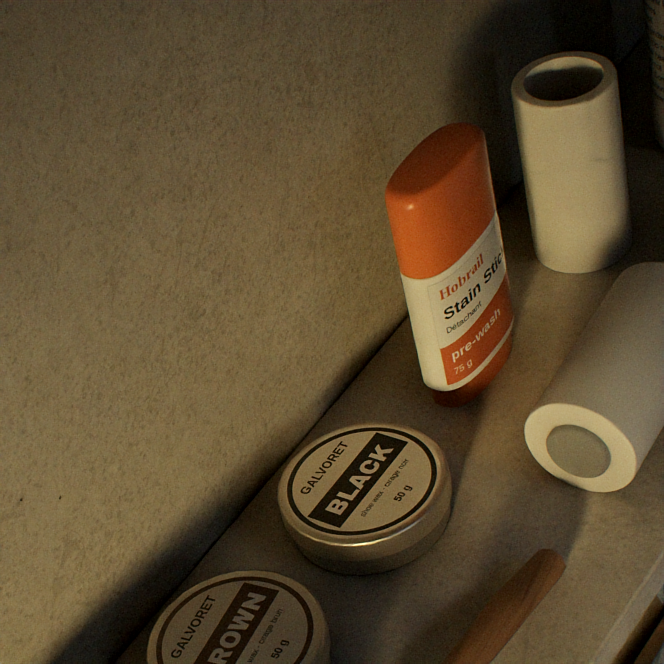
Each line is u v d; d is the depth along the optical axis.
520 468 0.765
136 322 0.697
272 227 0.754
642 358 0.727
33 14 0.604
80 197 0.649
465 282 0.762
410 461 0.752
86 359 0.678
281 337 0.783
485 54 0.859
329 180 0.779
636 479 0.742
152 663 0.706
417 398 0.817
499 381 0.811
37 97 0.616
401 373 0.833
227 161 0.715
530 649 0.690
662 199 0.878
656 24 0.851
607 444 0.716
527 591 0.685
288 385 0.799
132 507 0.729
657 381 0.726
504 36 0.869
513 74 0.887
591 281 0.846
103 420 0.697
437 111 0.837
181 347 0.725
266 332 0.773
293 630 0.698
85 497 0.702
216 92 0.697
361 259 0.819
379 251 0.830
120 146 0.659
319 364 0.815
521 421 0.787
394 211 0.729
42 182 0.631
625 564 0.709
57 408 0.672
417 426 0.803
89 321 0.673
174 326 0.718
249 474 0.793
